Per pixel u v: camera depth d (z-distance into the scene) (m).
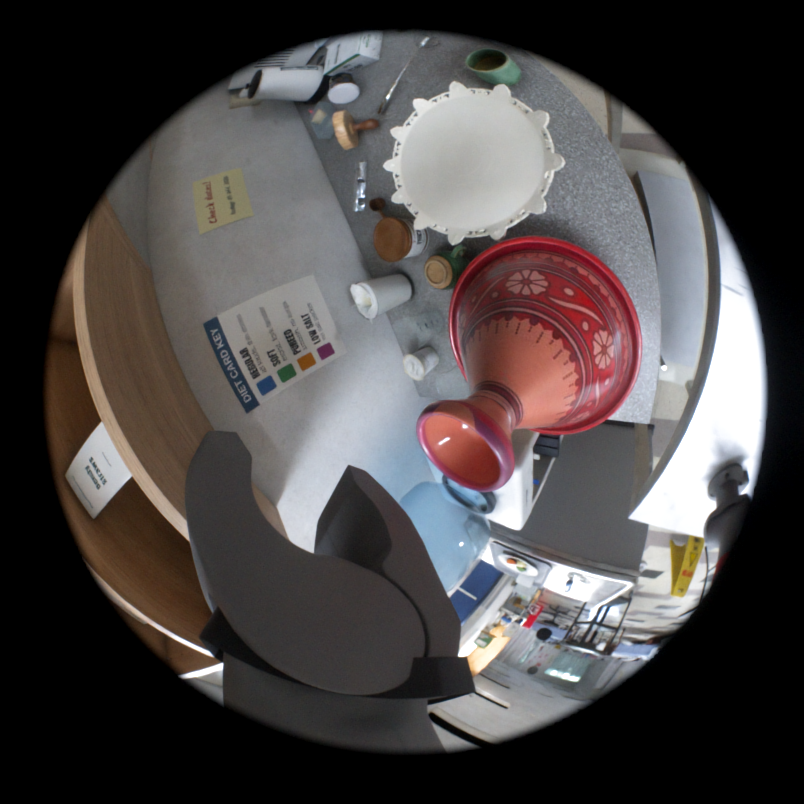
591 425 0.245
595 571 0.375
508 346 0.182
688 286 0.249
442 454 0.192
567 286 0.165
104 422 0.053
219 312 0.331
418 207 0.285
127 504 0.125
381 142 0.265
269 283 0.393
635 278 0.160
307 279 0.446
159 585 0.085
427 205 0.273
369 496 0.097
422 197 0.268
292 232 0.401
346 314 0.525
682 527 0.145
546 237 0.174
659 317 0.154
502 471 0.129
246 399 0.387
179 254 0.236
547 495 0.761
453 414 0.137
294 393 0.460
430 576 0.062
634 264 0.151
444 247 0.361
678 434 0.177
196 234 0.250
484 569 2.583
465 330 0.259
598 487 0.645
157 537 0.158
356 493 0.103
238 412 0.379
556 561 0.495
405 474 0.690
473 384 0.205
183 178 0.154
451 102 0.115
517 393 0.170
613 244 0.161
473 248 0.325
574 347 0.162
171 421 0.168
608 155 0.073
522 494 0.460
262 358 0.404
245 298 0.364
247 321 0.373
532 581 0.698
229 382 0.361
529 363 0.170
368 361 0.577
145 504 0.176
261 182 0.308
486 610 1.817
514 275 0.200
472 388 0.206
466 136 0.155
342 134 0.221
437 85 0.109
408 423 0.682
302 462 0.477
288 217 0.385
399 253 0.358
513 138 0.123
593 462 0.759
